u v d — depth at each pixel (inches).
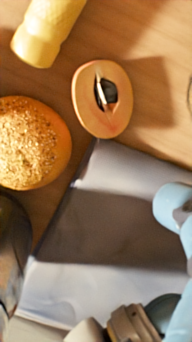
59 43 10.71
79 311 15.62
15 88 12.07
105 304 15.56
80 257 14.55
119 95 11.51
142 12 11.20
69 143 12.13
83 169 12.72
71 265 14.68
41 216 14.03
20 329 65.66
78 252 14.43
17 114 11.27
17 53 10.55
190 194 4.57
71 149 12.96
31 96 12.19
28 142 11.34
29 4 11.06
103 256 14.56
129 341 11.04
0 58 11.68
